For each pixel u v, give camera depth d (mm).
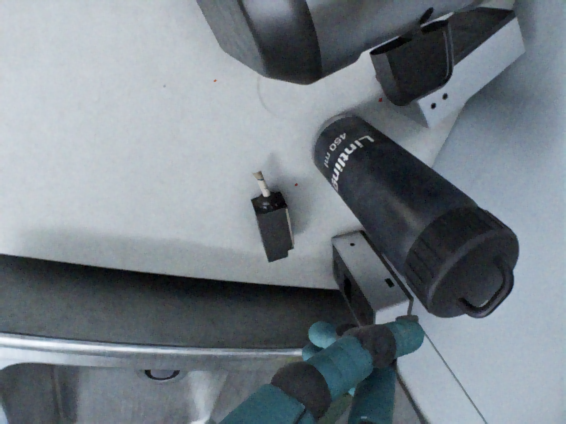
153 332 317
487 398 276
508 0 293
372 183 228
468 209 176
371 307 315
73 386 525
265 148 315
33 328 265
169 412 641
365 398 102
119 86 250
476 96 343
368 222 230
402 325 114
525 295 265
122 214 310
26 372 364
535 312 254
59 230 299
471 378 296
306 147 326
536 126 276
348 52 122
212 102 279
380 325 108
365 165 242
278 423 79
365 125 290
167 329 326
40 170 264
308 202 362
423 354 357
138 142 278
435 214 186
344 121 300
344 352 100
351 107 316
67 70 231
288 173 336
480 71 257
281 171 333
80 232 306
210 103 278
